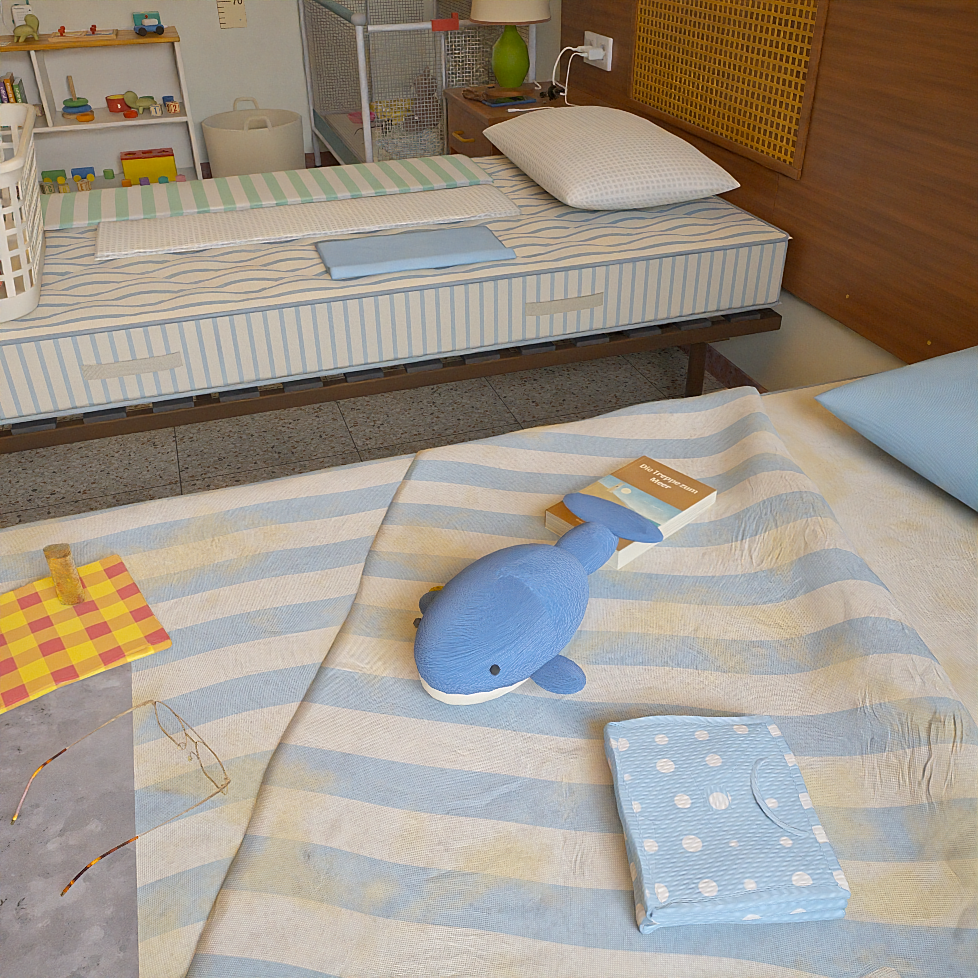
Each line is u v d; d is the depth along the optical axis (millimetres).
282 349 1794
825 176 1919
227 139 3804
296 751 834
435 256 1856
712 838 712
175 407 1780
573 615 879
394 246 1953
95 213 2157
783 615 966
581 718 863
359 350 1845
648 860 697
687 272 1993
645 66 2532
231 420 2348
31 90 3835
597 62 2773
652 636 954
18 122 1924
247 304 1740
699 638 951
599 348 2011
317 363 1831
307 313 1773
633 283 1965
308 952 678
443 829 764
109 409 1764
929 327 1722
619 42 2645
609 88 2754
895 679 828
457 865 736
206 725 863
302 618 986
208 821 776
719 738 791
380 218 2096
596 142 2102
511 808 781
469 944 682
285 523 1131
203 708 881
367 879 727
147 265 1917
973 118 1545
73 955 679
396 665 923
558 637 863
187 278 1855
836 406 1208
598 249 1951
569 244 1972
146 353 1715
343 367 1859
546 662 868
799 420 1326
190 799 794
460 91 2950
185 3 3865
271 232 2026
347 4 3984
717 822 724
